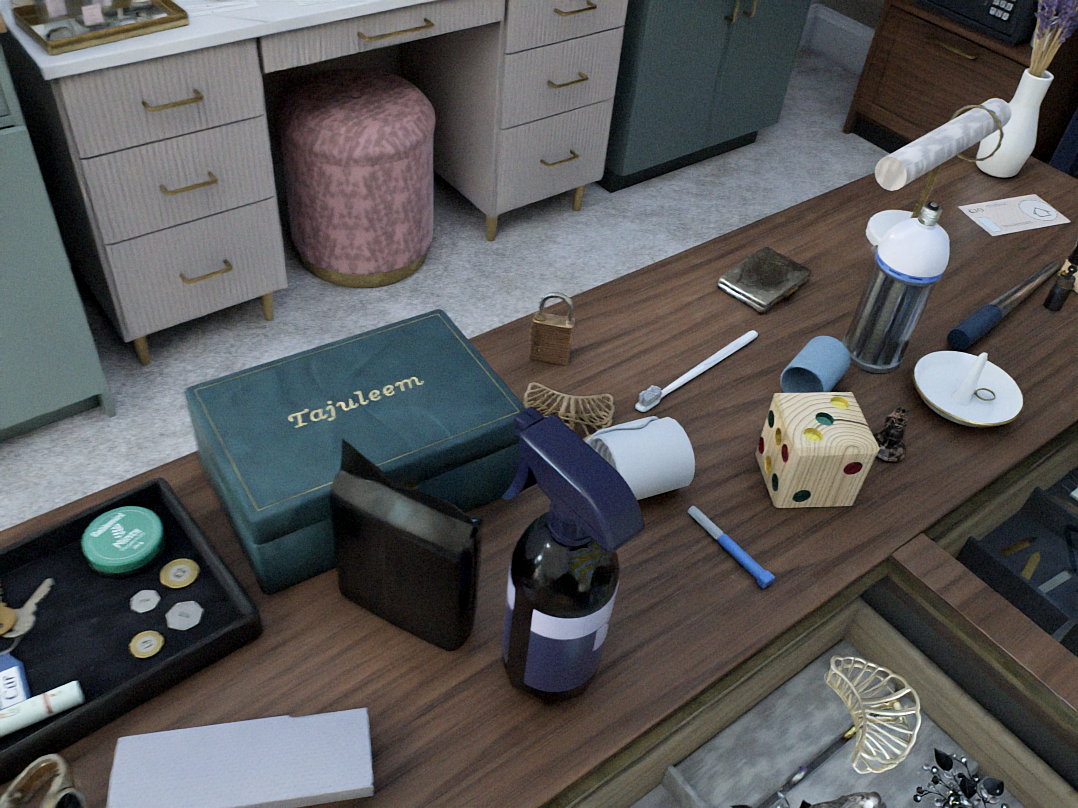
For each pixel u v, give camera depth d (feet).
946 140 3.550
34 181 5.493
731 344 3.346
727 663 2.455
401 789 2.157
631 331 3.389
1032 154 9.919
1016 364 3.423
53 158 6.470
